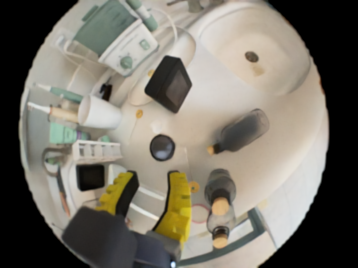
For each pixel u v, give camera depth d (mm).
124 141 261
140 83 267
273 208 667
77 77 287
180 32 246
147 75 262
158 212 206
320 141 458
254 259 133
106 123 235
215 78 199
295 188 590
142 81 265
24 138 149
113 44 179
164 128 225
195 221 175
